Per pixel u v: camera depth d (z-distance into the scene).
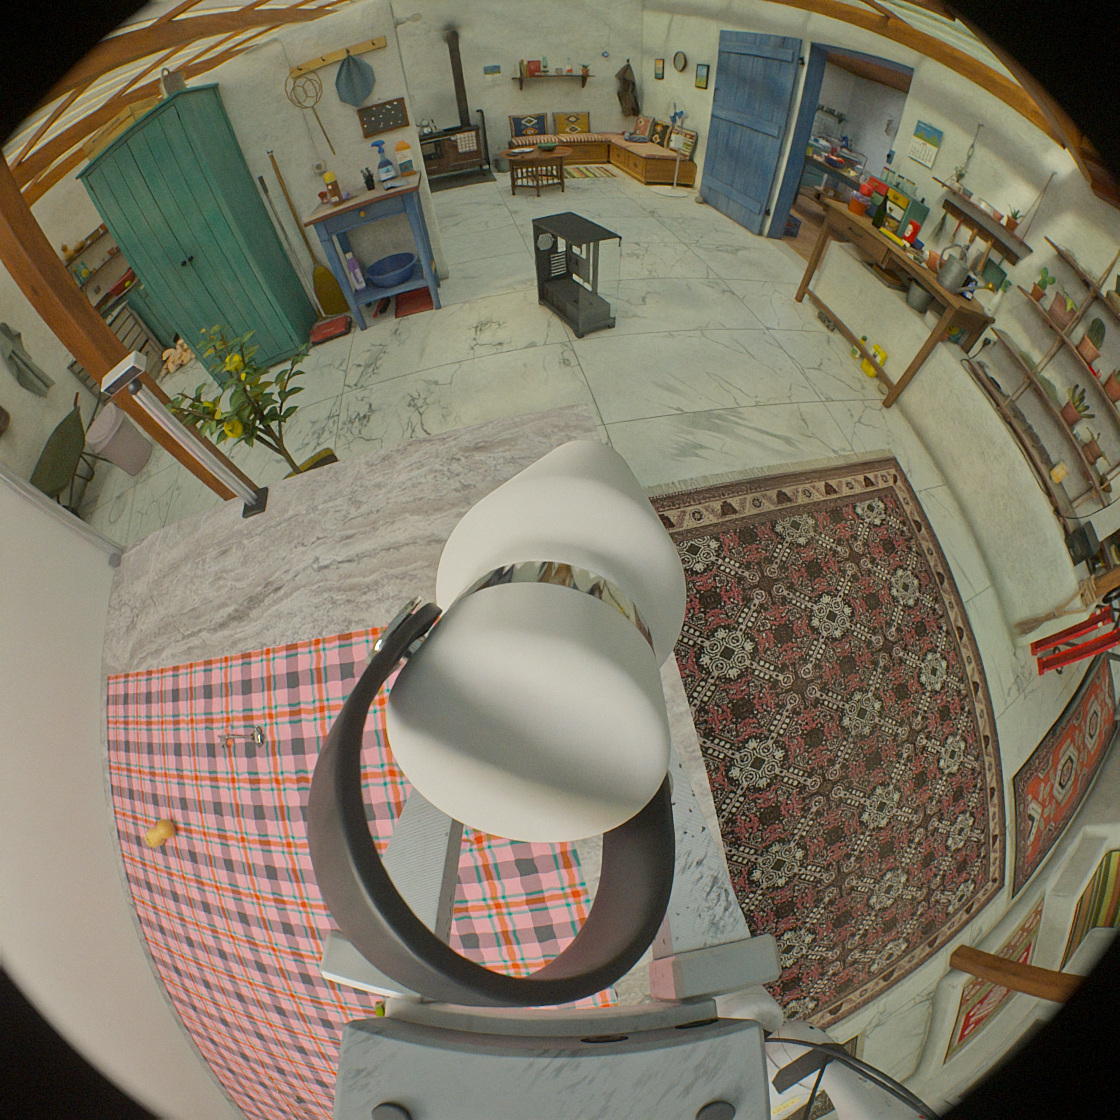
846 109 2.331
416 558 0.637
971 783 0.880
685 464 1.523
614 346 1.827
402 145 1.261
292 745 0.517
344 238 1.666
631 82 2.594
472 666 0.051
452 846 0.082
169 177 0.689
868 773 0.998
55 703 0.387
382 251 1.898
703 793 0.475
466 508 0.669
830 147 2.289
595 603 0.066
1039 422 0.885
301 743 0.519
